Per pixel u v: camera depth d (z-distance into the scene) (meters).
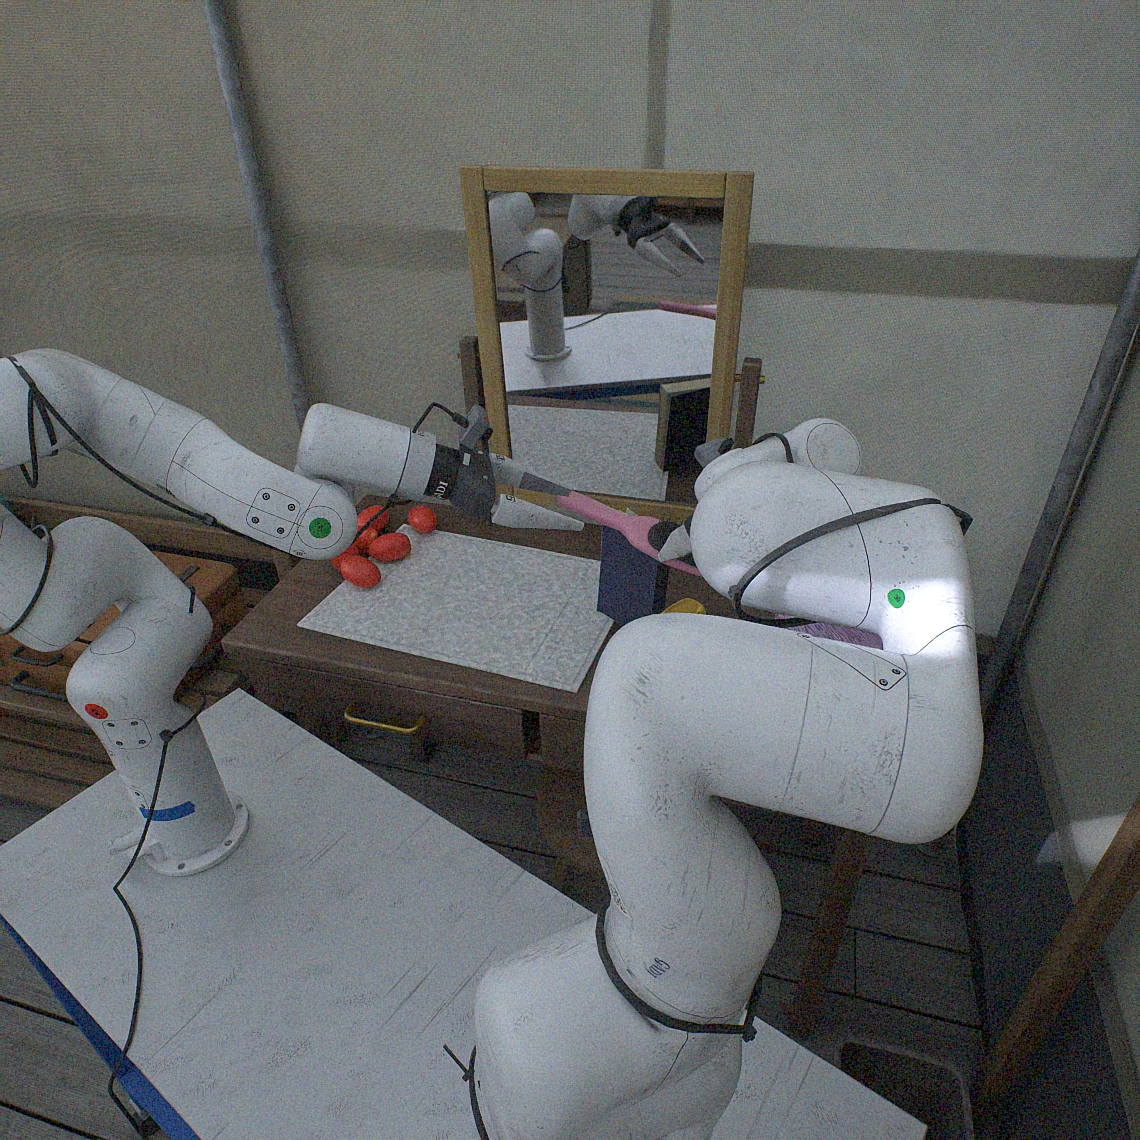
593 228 1.169
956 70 1.059
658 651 0.359
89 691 0.800
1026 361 1.229
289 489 0.757
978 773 0.339
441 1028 0.808
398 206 1.362
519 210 1.182
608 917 0.460
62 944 0.889
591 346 1.283
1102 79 1.023
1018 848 1.348
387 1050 0.792
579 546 1.470
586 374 1.315
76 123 1.438
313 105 1.311
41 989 1.567
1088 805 1.107
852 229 1.191
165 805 0.910
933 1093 1.251
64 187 1.512
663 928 0.355
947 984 1.544
